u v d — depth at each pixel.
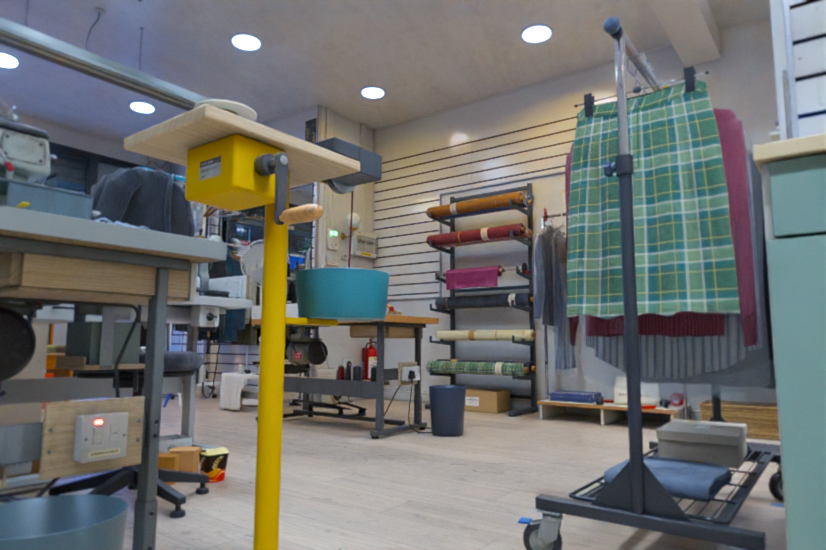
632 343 1.379
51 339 5.303
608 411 4.033
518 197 4.607
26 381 2.342
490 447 3.074
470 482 2.294
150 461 1.222
